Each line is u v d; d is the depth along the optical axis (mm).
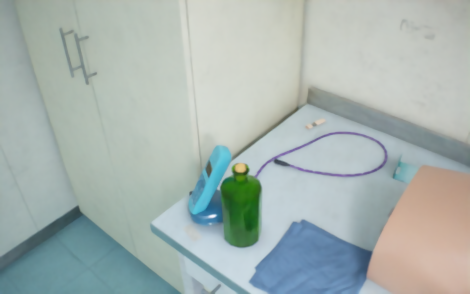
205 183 908
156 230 962
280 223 959
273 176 1092
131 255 1916
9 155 1682
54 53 1359
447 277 656
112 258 1902
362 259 861
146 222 1515
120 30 1033
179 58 932
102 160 1512
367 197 1019
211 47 971
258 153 1173
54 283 1787
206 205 935
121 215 1655
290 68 1294
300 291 806
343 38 1196
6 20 1464
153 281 1798
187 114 1015
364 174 1084
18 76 1588
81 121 1472
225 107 1104
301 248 893
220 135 1134
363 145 1191
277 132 1253
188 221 971
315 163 1131
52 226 1998
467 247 652
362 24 1134
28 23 1393
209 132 1090
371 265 760
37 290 1755
